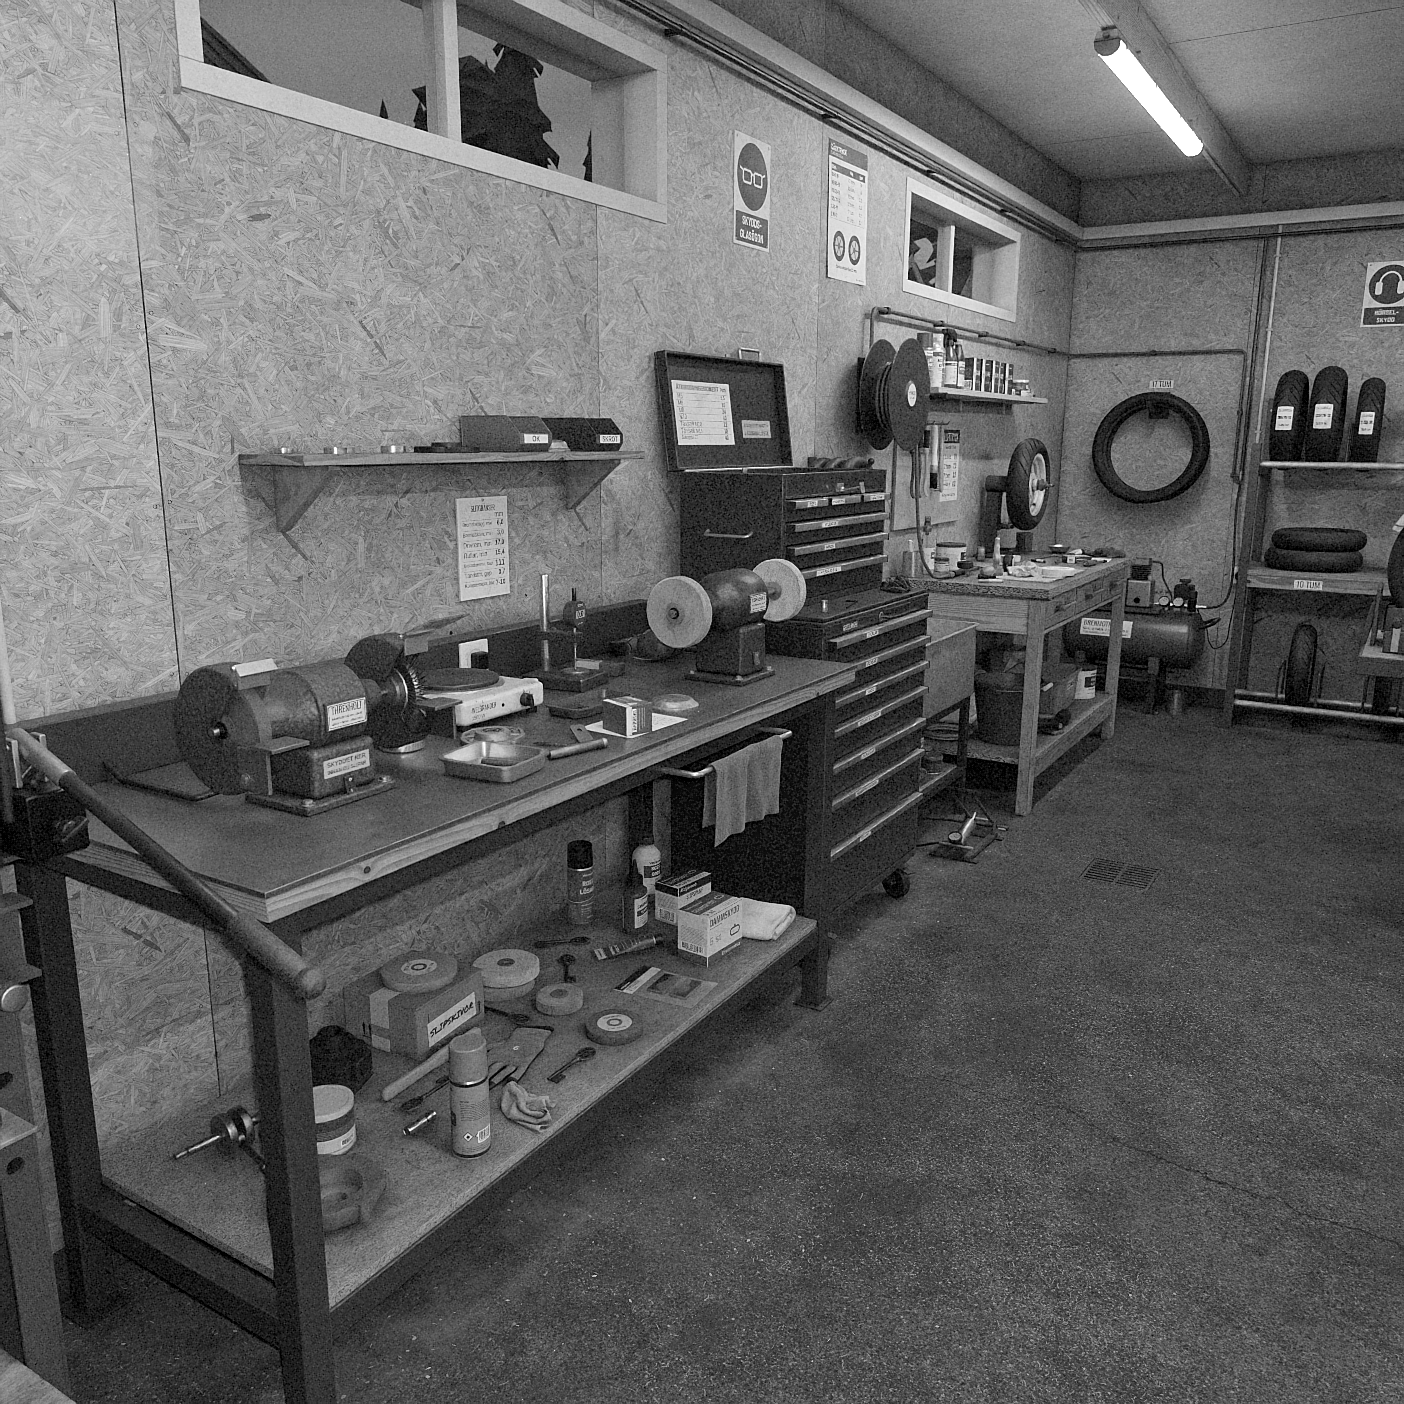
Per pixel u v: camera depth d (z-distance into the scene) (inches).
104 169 69.24
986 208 197.00
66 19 66.37
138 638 74.71
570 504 109.83
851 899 128.29
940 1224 84.08
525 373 103.14
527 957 100.62
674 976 101.04
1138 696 256.16
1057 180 228.91
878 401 158.20
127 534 73.23
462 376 96.56
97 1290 74.55
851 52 148.51
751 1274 78.94
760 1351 72.29
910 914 138.81
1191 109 175.01
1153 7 144.34
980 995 118.72
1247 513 220.16
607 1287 77.65
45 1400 57.74
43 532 68.75
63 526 69.72
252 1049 86.43
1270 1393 69.35
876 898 143.57
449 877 102.60
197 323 75.57
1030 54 162.26
